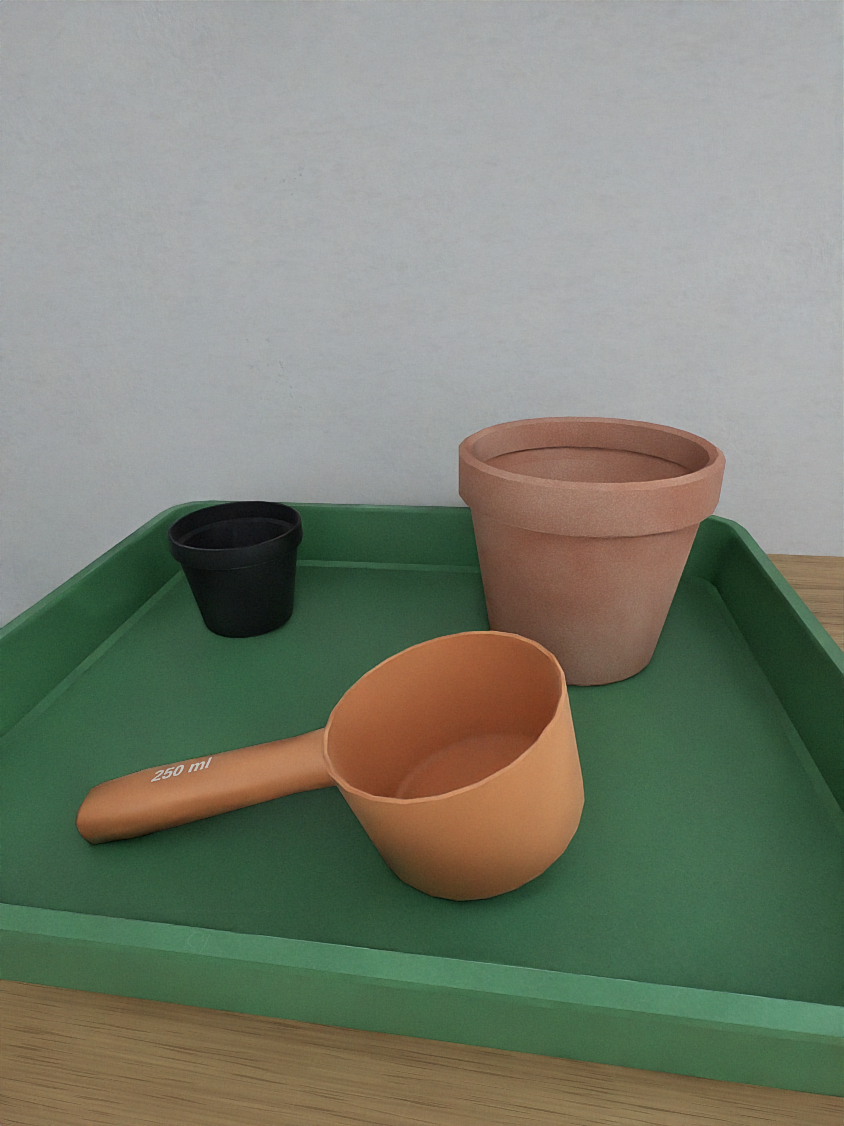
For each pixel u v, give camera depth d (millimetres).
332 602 427
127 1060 188
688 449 340
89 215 461
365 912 226
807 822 256
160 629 402
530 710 266
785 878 234
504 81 390
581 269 426
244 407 502
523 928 219
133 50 414
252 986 186
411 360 467
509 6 375
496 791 194
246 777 236
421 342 461
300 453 510
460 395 472
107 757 300
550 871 239
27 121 441
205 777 241
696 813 261
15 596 616
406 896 231
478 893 213
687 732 305
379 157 417
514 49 383
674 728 308
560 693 216
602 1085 180
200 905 230
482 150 407
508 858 207
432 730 281
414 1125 173
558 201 412
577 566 296
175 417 514
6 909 183
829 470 453
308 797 274
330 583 452
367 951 169
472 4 377
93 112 433
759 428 449
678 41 370
